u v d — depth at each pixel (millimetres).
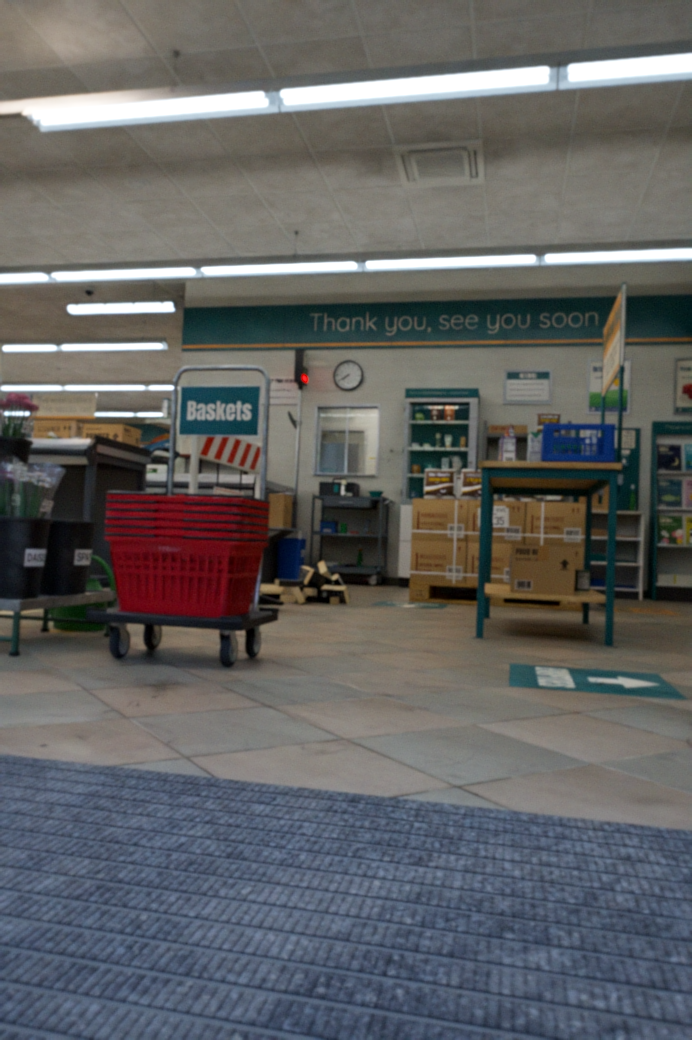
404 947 742
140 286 8824
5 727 1536
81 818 1043
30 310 9963
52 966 684
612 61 3924
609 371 3946
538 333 7743
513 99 4879
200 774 1281
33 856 914
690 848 1027
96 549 4745
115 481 4738
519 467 3431
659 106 4889
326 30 4299
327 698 1958
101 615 2370
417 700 1981
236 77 4770
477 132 5281
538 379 7733
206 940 739
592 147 5412
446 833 1044
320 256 6986
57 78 4858
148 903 809
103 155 5818
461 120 5142
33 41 4502
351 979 683
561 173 5800
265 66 4648
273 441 8292
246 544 2370
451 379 7920
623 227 6704
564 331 7690
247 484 6903
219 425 2720
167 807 1100
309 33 4330
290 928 769
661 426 7424
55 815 1050
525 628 3992
